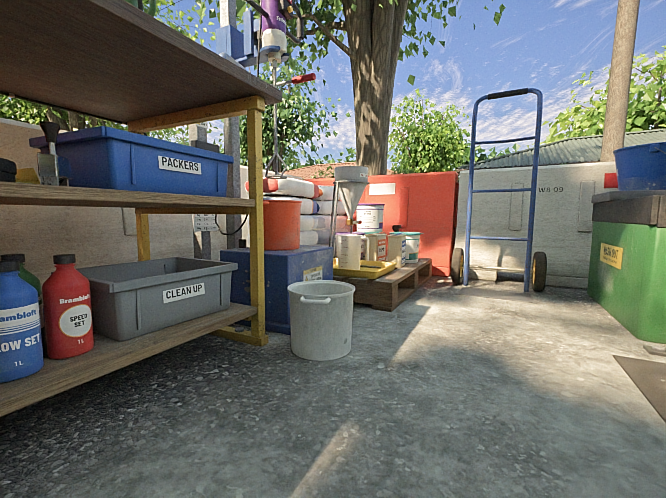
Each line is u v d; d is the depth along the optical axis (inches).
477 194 92.05
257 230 42.37
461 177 93.96
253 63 57.19
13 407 22.00
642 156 60.88
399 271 71.09
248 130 41.46
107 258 55.14
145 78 35.88
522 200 86.90
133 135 30.27
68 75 35.47
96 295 32.22
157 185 33.29
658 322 45.95
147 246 54.86
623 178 64.44
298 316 39.98
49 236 49.27
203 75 34.91
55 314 27.06
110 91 39.84
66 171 25.71
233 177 59.91
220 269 39.89
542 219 84.98
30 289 24.81
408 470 22.77
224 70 33.96
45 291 26.97
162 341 31.42
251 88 38.32
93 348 29.81
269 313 50.33
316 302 36.88
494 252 88.18
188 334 33.87
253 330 44.17
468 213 77.55
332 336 39.50
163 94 40.57
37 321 25.23
